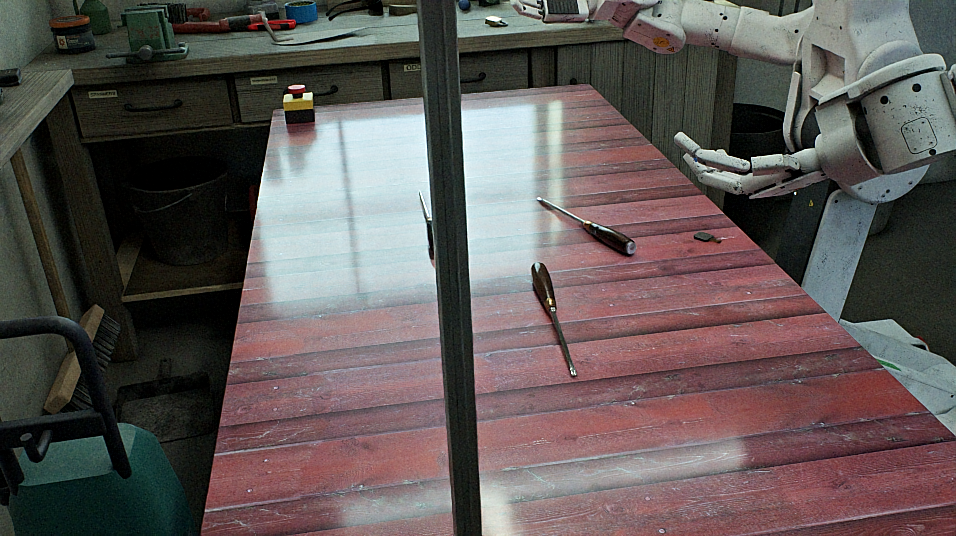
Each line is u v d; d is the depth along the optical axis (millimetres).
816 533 847
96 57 2329
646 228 1483
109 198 3040
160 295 2592
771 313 1218
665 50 1613
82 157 2366
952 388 1673
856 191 1414
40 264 2358
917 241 3180
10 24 2355
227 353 2684
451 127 505
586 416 1026
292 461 974
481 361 1139
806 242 1534
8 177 2204
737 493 901
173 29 2549
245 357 1170
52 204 2519
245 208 3149
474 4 2787
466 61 2446
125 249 2868
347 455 980
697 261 1367
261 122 2425
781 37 1520
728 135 2706
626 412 1030
